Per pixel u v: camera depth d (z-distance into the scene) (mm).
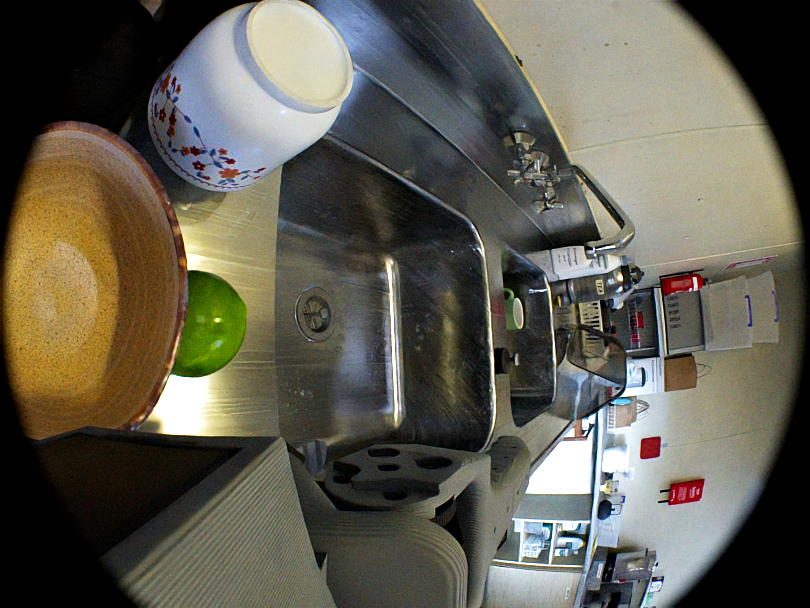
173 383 181
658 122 442
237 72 120
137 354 131
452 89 416
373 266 633
